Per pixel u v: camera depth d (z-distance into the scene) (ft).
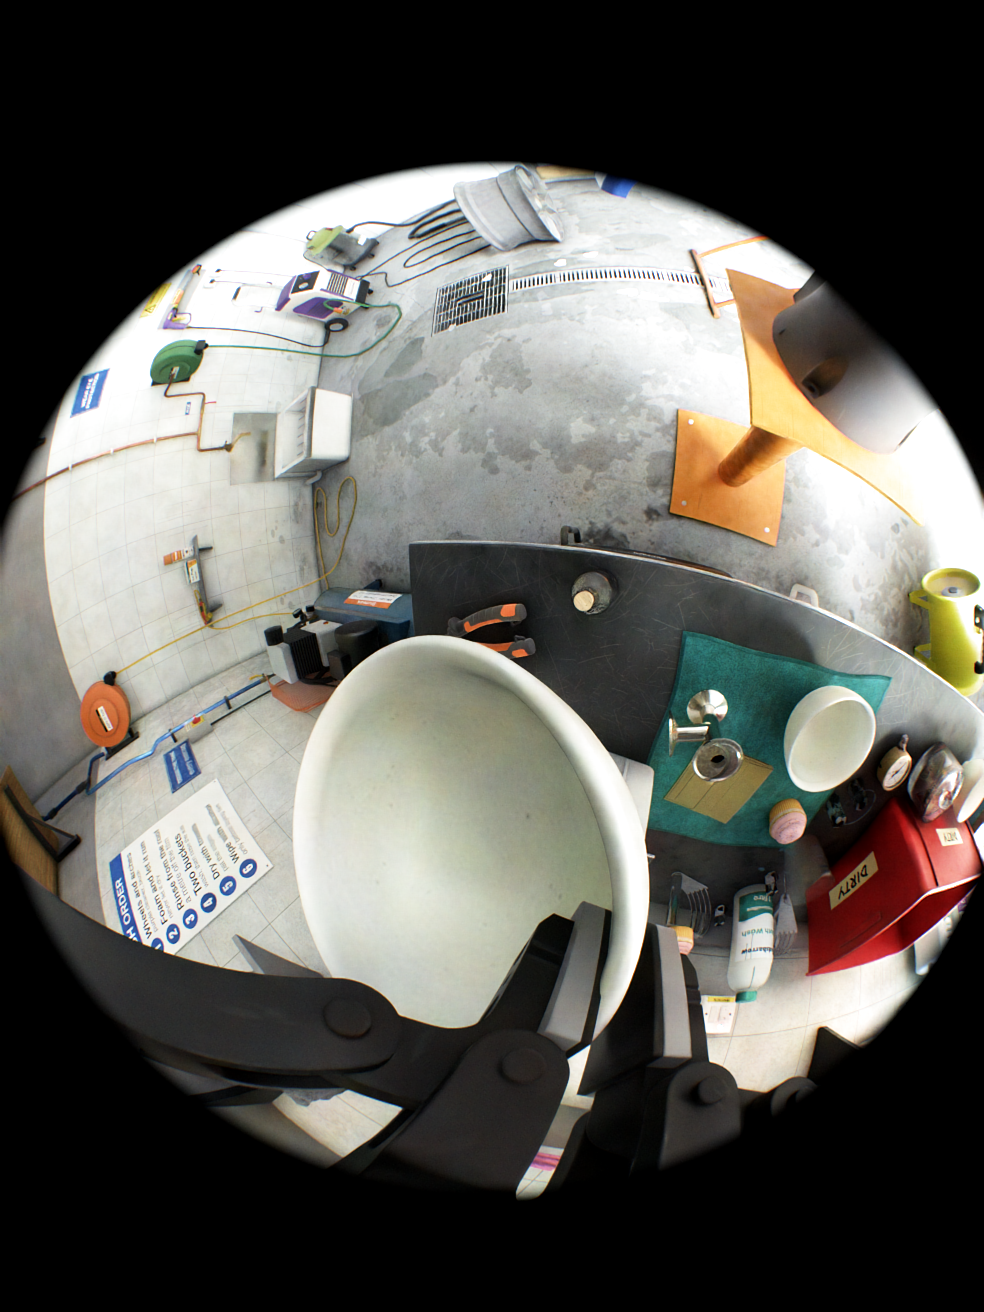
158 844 1.332
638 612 0.968
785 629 0.703
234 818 1.967
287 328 2.145
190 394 1.522
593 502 3.227
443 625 1.408
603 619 1.042
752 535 2.387
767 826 0.972
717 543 2.699
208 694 3.881
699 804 1.102
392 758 0.380
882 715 0.502
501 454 3.422
